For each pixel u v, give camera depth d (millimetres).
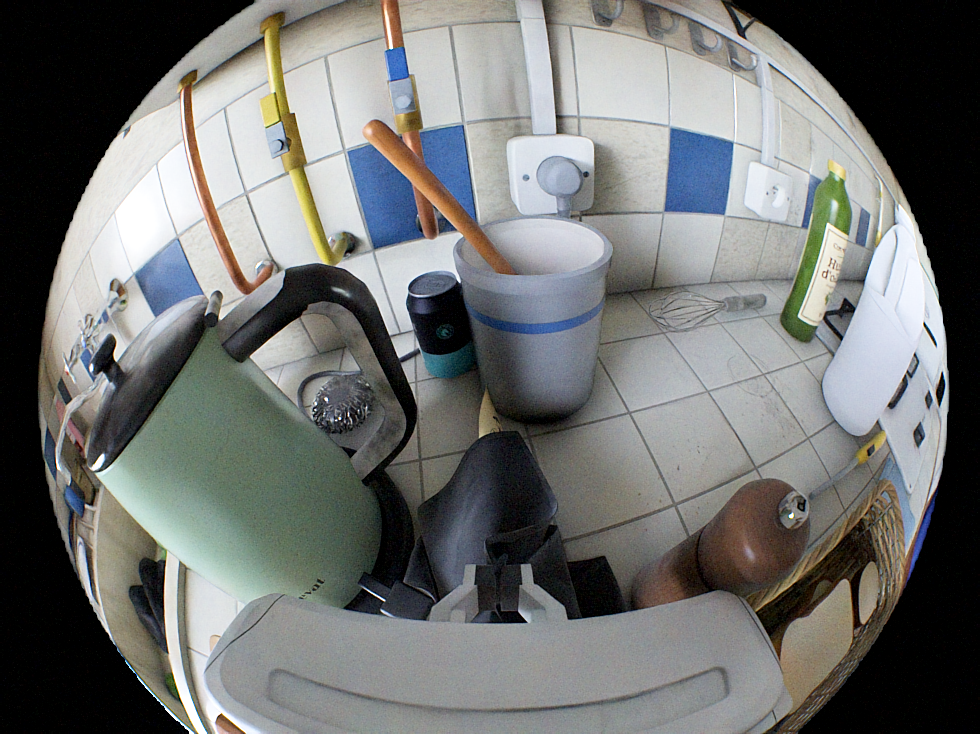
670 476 258
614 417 307
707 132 268
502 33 183
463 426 319
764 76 162
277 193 259
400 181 289
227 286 311
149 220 199
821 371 306
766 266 434
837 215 196
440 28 170
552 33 184
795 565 75
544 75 217
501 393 292
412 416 216
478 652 86
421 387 359
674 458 269
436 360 335
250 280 318
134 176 139
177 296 290
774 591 115
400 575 211
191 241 252
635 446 283
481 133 267
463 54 198
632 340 376
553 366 254
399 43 143
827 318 343
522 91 237
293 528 141
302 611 94
